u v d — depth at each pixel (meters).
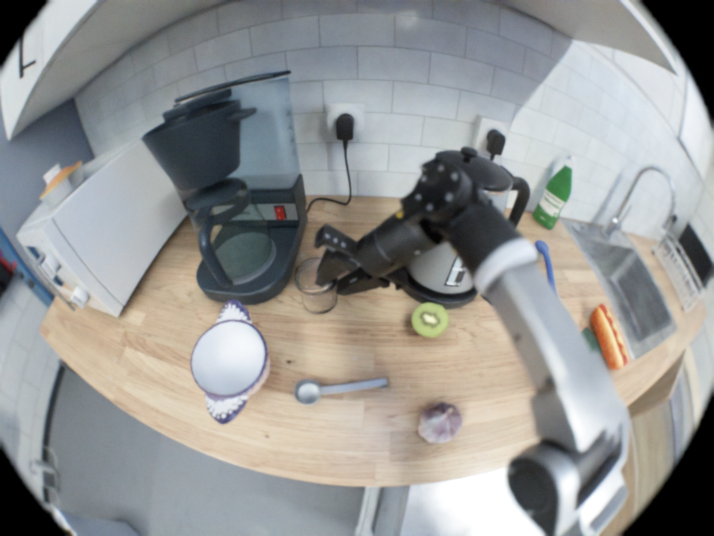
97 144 0.466
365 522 0.523
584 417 0.064
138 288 0.411
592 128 0.338
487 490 0.197
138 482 0.539
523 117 0.393
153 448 0.731
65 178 0.198
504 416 0.237
